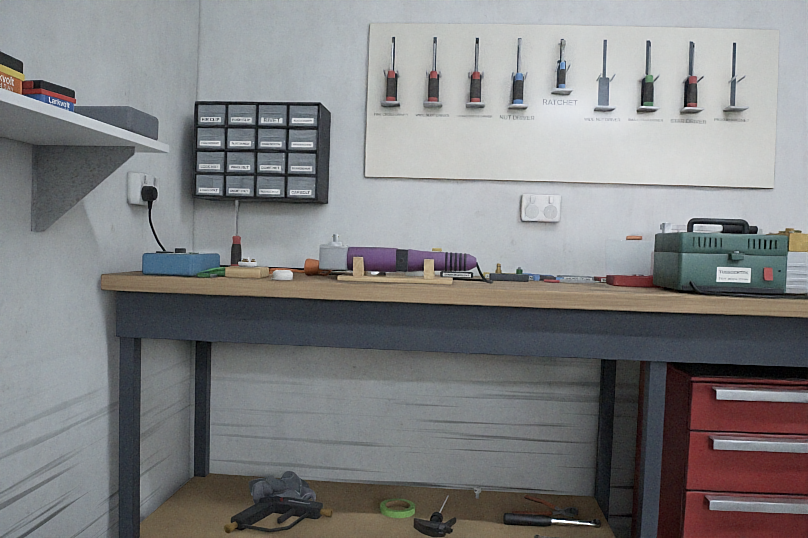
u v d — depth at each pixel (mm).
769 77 2054
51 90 1081
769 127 2059
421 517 1932
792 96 2066
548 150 2116
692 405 1603
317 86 2185
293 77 2191
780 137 2073
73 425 1553
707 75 2069
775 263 1558
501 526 1884
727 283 1568
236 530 1799
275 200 2094
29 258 1371
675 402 1711
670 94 2080
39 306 1411
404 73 2144
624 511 2148
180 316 1646
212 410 2247
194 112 2053
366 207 2184
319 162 2033
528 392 2161
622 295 1520
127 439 1688
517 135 2122
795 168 2072
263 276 1678
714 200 2096
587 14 2109
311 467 2226
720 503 1571
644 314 1557
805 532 1590
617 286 1807
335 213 2193
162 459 2046
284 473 2093
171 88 2021
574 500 2095
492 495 2120
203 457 2192
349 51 2173
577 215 2131
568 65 2102
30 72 1348
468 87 2130
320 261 1710
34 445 1405
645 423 1596
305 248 2205
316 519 1892
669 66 2078
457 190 2159
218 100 2213
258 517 1855
